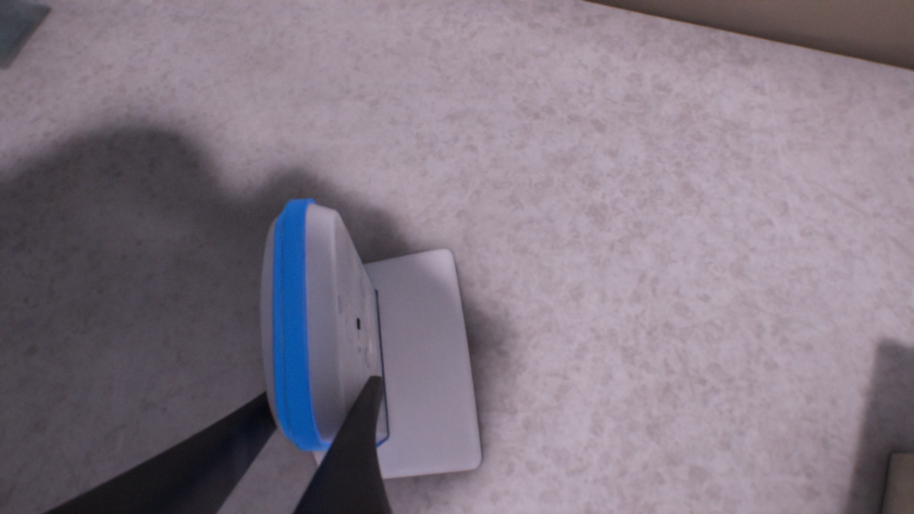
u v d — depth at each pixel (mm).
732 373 211
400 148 256
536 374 214
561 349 217
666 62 269
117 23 293
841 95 258
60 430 212
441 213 242
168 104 271
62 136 266
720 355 214
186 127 265
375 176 251
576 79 267
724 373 211
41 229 247
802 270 226
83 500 75
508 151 253
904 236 230
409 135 258
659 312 221
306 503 74
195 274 235
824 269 226
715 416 205
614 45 274
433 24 284
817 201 238
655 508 194
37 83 279
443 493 199
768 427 203
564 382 212
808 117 254
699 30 276
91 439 211
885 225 232
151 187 253
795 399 207
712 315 220
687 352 215
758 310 220
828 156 246
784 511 193
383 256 235
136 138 264
